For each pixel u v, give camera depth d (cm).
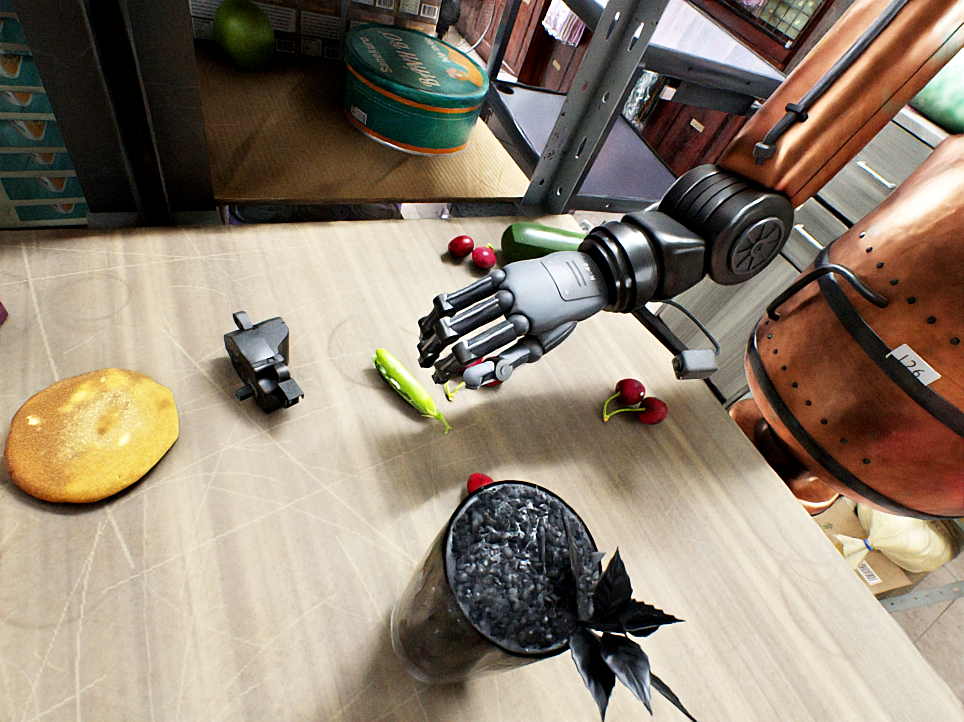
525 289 29.8
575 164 60.0
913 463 52.7
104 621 24.9
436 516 33.6
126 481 28.0
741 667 33.6
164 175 42.6
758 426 81.1
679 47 113.1
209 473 30.8
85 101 36.1
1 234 36.8
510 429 40.0
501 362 29.6
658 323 34.5
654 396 47.7
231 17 57.1
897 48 27.7
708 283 194.9
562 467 39.3
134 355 34.1
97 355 33.3
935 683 37.5
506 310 29.9
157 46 35.3
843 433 56.6
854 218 149.0
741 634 35.1
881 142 140.1
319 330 40.3
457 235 54.0
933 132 130.3
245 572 28.1
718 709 31.4
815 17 184.5
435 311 31.3
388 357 37.6
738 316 186.6
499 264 53.1
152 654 24.7
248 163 51.6
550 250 51.3
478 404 40.6
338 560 30.0
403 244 50.3
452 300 30.7
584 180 130.0
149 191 70.8
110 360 33.4
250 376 33.1
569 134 58.5
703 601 35.8
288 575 28.7
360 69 57.0
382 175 57.8
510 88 167.5
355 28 62.1
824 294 57.9
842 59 28.1
